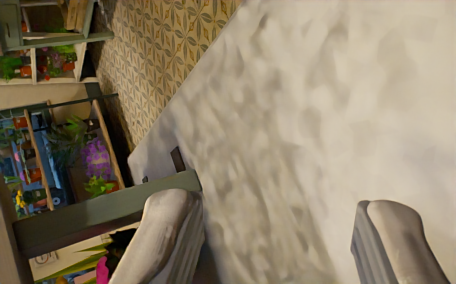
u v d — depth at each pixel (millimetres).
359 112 160
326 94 173
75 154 3251
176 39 2043
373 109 153
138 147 449
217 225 308
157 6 2157
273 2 190
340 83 165
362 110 158
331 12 160
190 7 1831
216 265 328
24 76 3428
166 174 386
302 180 202
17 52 3004
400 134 145
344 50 159
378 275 74
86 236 364
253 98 224
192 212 90
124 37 2783
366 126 158
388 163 153
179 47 2034
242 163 251
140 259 76
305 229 209
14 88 3489
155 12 2200
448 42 123
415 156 142
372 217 86
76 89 3705
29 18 3174
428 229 144
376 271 75
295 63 186
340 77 164
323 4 163
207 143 289
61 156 3341
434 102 131
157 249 78
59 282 1233
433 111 132
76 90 3702
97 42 3476
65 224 269
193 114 299
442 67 126
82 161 3523
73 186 3416
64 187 3453
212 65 256
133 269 74
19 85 3513
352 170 170
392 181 153
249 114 231
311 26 172
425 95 133
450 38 122
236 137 250
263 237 250
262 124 222
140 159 453
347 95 163
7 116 3454
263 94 214
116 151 3657
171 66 2180
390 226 82
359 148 164
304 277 221
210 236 325
